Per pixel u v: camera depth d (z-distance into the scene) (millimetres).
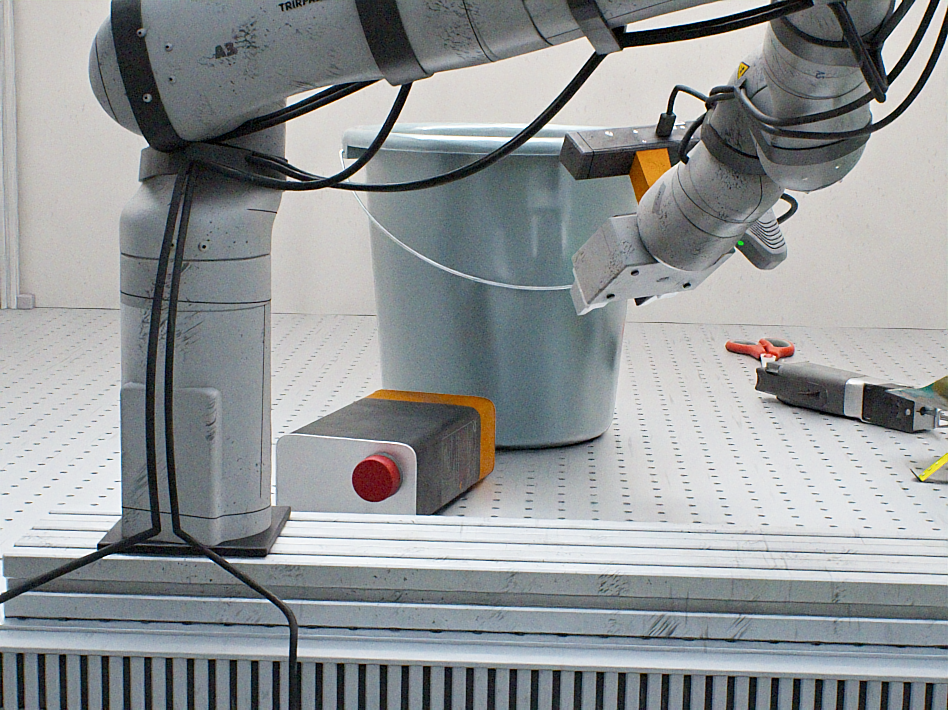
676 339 2238
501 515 1395
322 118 2345
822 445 1660
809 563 1133
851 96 1184
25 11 2343
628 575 1108
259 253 1128
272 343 2156
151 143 1090
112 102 1087
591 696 1077
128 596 1125
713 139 1304
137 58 1070
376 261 1643
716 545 1170
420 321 1601
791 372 1829
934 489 1504
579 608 1115
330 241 2372
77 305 2405
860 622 1106
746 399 1868
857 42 1011
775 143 1224
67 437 1637
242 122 1126
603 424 1655
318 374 1963
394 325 1628
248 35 1052
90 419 1714
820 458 1608
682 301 2367
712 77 2316
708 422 1751
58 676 1092
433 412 1442
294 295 2389
